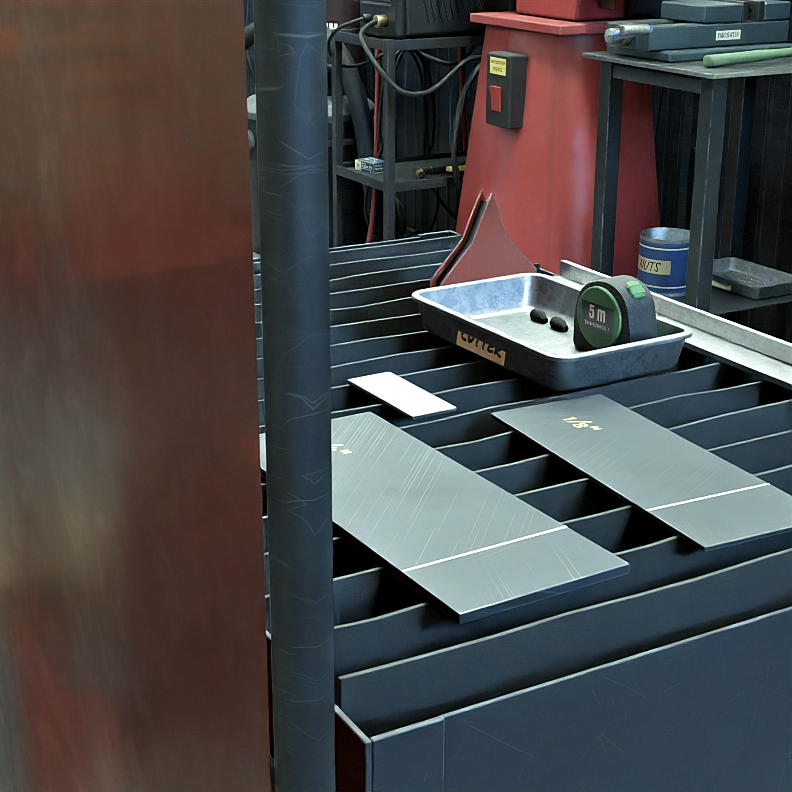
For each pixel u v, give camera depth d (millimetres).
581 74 3523
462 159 4361
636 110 3624
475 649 772
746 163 3500
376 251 1605
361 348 1276
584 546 866
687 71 2955
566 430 1058
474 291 1327
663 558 895
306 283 483
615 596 884
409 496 936
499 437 1060
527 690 739
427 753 712
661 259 3283
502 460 1068
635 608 824
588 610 806
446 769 727
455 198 4937
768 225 3667
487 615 797
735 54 3006
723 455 1038
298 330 488
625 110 3607
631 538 947
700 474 980
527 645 790
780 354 1204
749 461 1054
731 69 2968
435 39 3877
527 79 3574
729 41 3175
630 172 3650
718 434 1101
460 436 1105
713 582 850
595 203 3347
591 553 857
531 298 1357
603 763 783
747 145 3485
